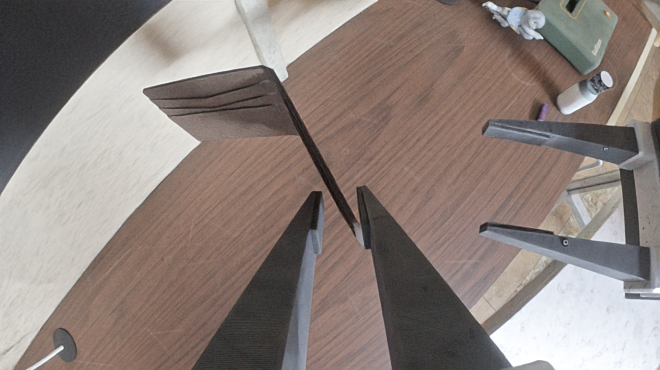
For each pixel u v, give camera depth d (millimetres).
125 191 326
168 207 372
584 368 423
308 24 353
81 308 350
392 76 397
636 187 112
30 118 85
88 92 187
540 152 383
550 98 395
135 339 346
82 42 84
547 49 409
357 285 359
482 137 385
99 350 342
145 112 261
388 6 415
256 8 243
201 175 378
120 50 185
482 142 384
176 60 242
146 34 193
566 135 111
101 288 355
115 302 353
